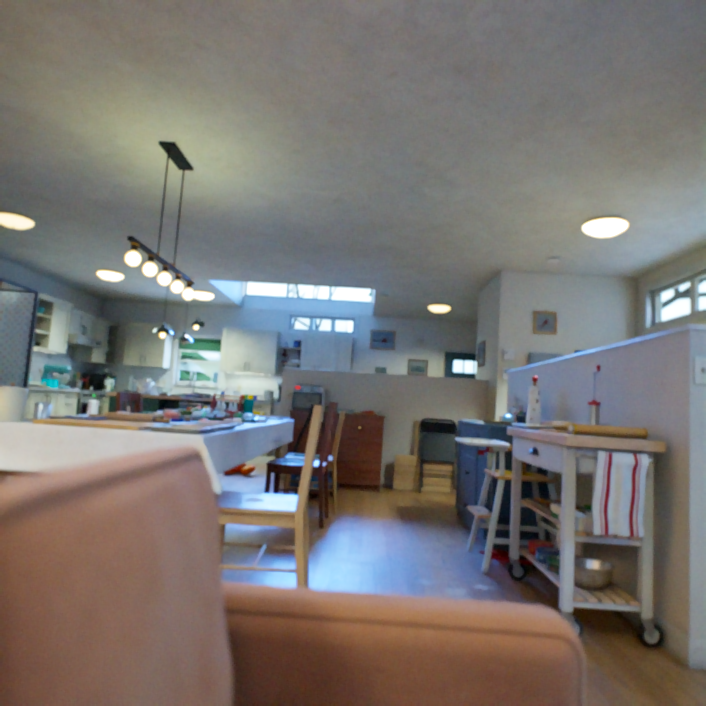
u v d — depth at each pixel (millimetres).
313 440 2363
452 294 7628
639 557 2296
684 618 2132
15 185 4542
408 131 3248
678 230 4589
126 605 452
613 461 2203
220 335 9816
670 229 4578
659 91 2703
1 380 5215
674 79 2602
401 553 3465
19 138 3672
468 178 3842
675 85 2648
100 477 503
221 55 2643
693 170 3506
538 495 3595
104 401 8917
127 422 2557
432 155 3533
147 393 6407
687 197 3922
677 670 2049
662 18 2219
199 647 647
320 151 3578
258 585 938
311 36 2465
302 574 2304
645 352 2558
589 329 6090
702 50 2391
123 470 552
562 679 825
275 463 4084
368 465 5946
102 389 9260
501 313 6134
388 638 841
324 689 829
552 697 822
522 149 3377
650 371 2502
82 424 2311
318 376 6542
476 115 3027
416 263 6145
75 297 9020
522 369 4548
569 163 3521
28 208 5110
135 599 467
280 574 2885
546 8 2205
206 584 706
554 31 2333
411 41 2455
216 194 4453
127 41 2583
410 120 3124
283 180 4084
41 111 3293
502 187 3956
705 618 2095
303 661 835
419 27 2362
